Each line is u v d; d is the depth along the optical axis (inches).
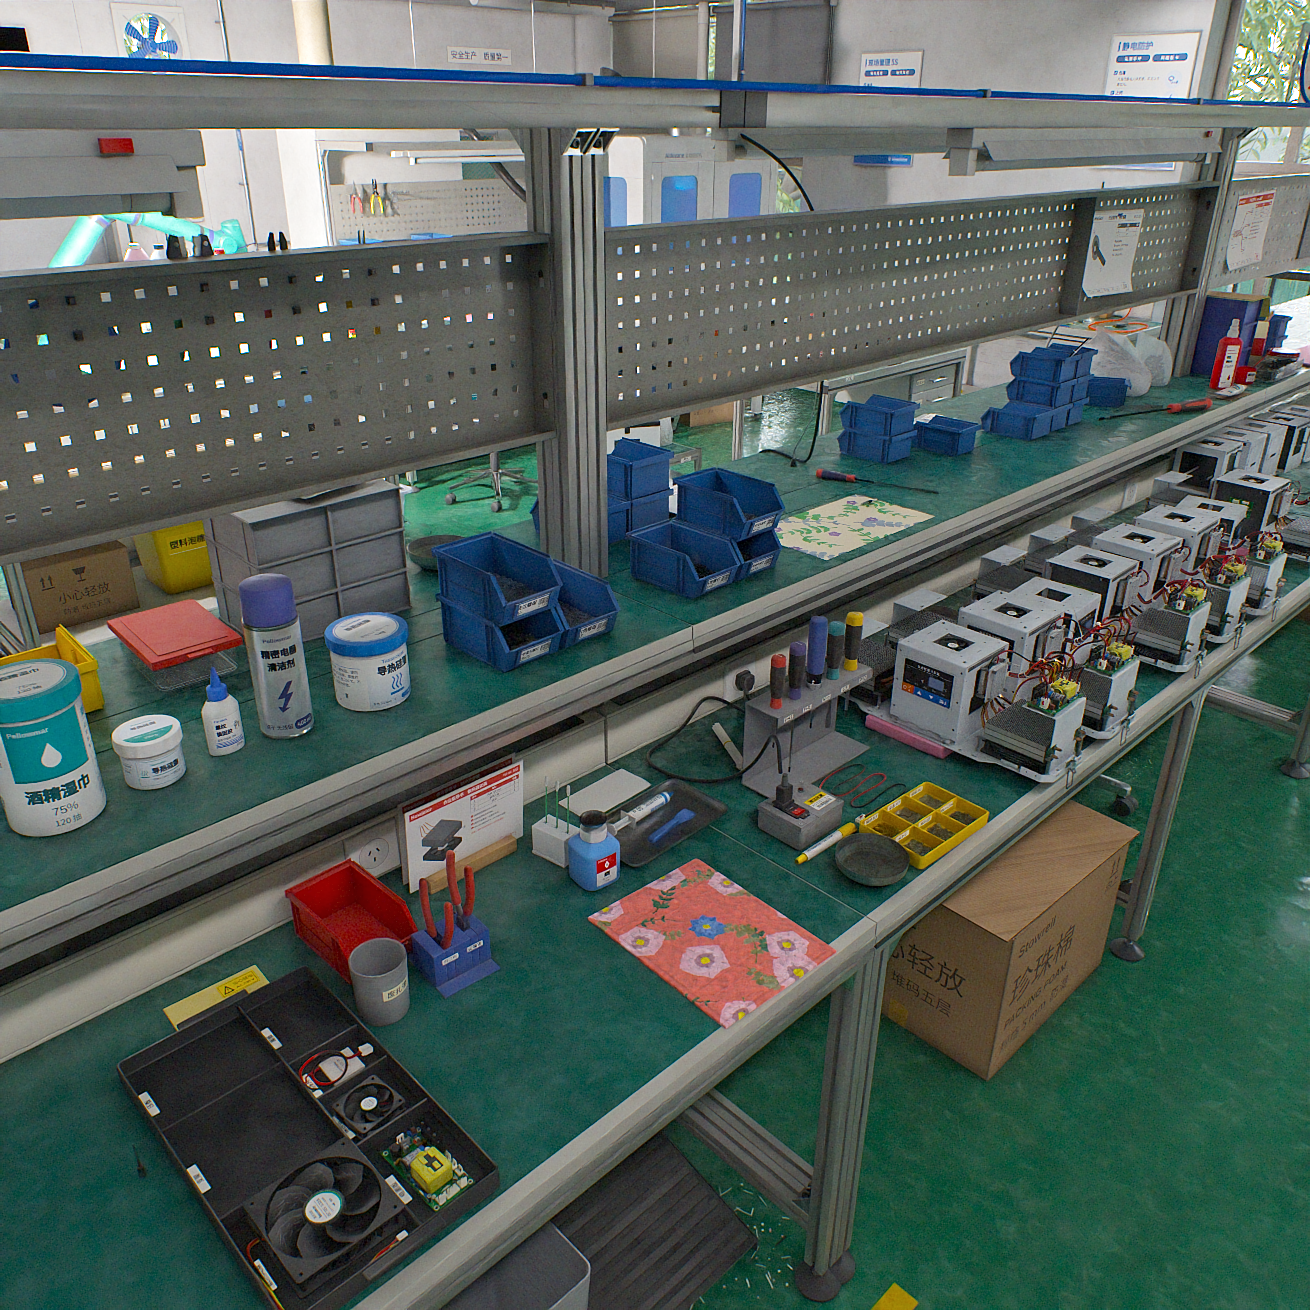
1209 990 100.40
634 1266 73.47
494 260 61.84
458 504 225.43
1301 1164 83.69
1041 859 92.79
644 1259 73.95
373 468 60.39
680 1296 72.34
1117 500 124.89
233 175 301.45
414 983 56.89
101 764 50.81
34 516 49.29
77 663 56.03
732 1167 77.17
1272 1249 77.36
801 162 323.40
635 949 59.07
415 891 63.66
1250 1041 94.86
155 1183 46.15
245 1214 44.58
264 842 48.69
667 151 239.55
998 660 76.38
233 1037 53.18
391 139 230.92
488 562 63.25
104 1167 46.84
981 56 267.13
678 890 63.61
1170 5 234.56
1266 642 167.66
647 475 77.77
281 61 300.64
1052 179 263.66
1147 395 120.44
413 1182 45.64
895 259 86.32
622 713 75.69
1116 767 134.98
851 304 84.24
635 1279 72.71
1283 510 111.92
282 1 295.87
